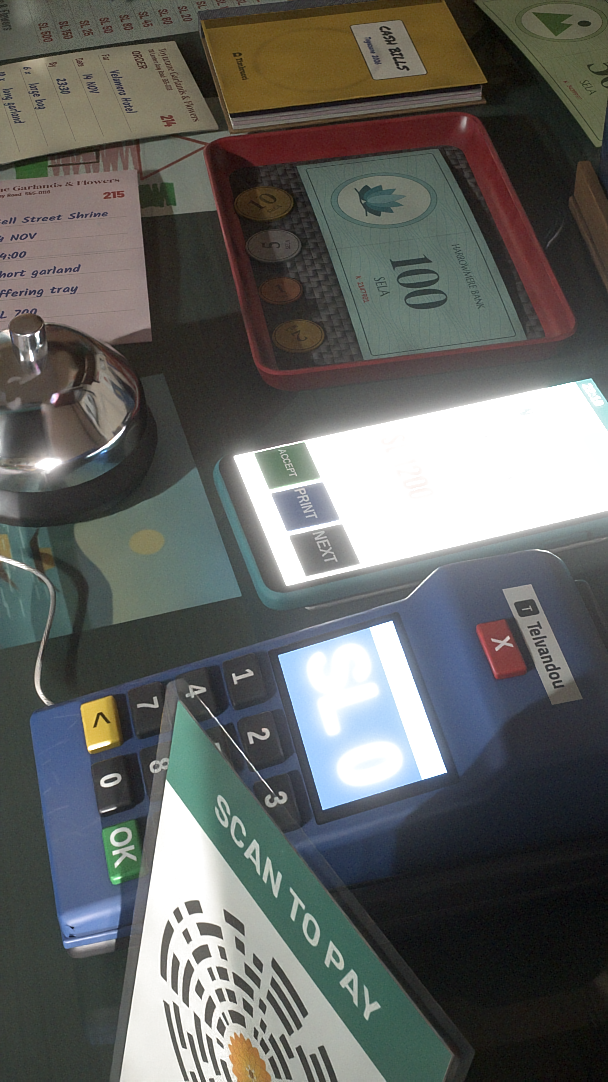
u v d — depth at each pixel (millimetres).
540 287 687
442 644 480
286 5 859
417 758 459
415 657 484
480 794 449
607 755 448
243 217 734
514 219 718
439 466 594
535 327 674
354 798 454
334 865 455
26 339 586
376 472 592
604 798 462
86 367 596
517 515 575
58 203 749
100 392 595
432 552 564
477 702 460
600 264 702
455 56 816
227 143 761
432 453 599
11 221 738
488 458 596
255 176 758
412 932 474
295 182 753
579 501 580
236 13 854
